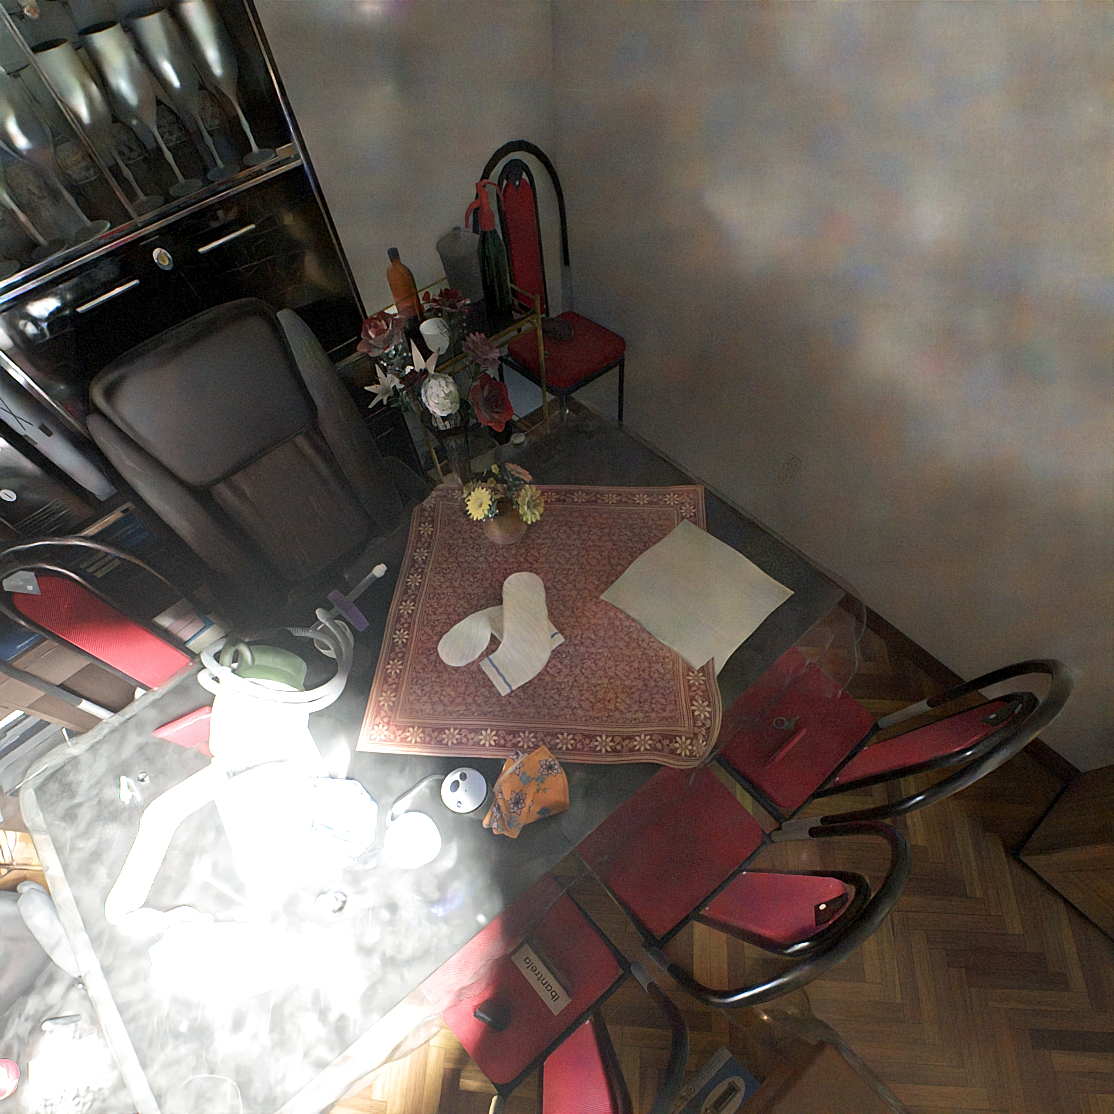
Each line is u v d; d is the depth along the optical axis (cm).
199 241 84.5
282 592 127.5
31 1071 91.9
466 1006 93.8
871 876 142.8
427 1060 131.8
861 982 132.5
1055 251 82.8
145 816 82.4
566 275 171.2
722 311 139.8
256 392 91.4
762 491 173.3
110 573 110.9
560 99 132.6
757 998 55.7
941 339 104.4
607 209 145.2
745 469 172.7
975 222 88.2
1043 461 104.2
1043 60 70.5
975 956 132.8
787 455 155.0
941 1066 123.6
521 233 150.9
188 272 86.5
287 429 99.7
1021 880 139.4
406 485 118.3
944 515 129.0
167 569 112.5
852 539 157.0
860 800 151.5
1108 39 65.1
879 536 148.6
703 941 139.3
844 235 105.4
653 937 101.1
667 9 101.3
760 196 112.7
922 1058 124.6
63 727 133.7
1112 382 87.8
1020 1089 120.3
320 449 111.0
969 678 154.9
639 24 106.9
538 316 140.9
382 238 132.4
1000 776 151.4
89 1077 92.3
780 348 134.1
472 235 133.2
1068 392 93.7
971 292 95.4
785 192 108.3
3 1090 88.6
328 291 103.8
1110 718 127.0
